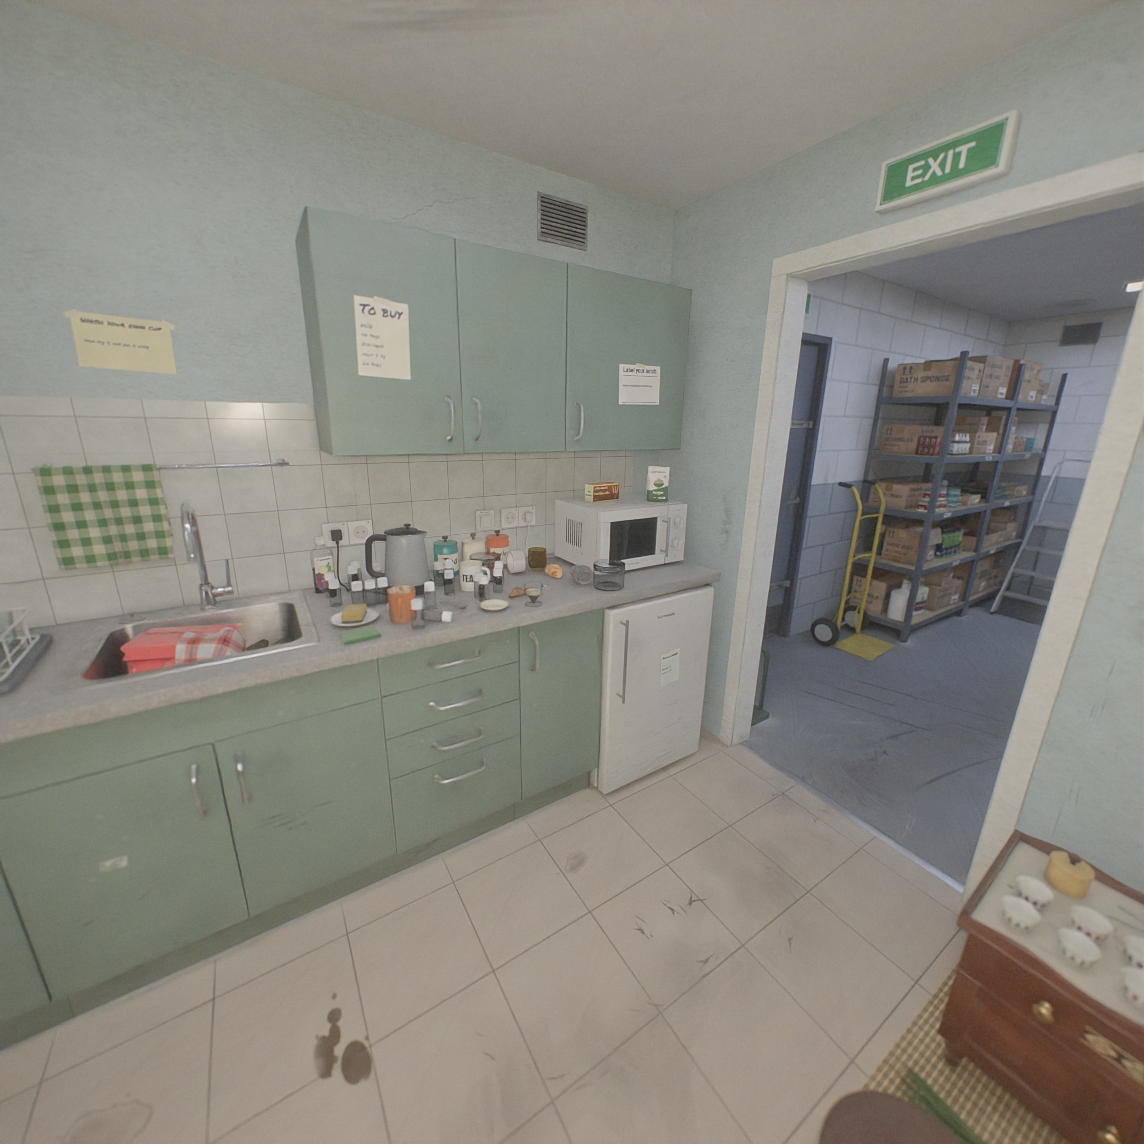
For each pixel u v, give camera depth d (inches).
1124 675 49.05
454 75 54.96
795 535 135.87
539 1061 47.53
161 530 58.23
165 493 59.49
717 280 83.35
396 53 51.77
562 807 79.02
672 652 80.09
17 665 47.29
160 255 54.62
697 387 90.08
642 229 86.40
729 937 59.39
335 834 57.68
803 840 73.53
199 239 56.03
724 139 66.39
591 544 78.02
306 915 60.77
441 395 61.94
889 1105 34.94
